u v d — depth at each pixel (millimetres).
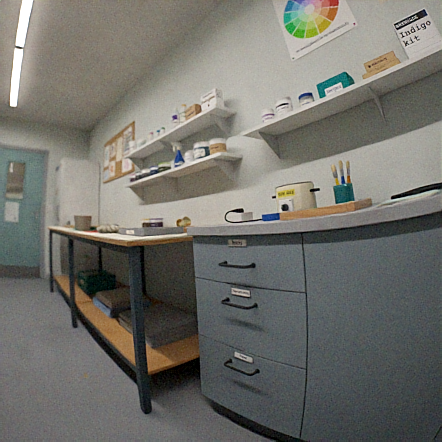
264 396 560
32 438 422
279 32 1467
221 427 616
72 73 2839
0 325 1457
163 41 2448
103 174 3617
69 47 2397
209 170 1807
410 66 713
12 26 1992
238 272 792
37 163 3899
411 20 725
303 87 1290
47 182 3904
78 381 943
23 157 3787
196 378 1035
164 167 2057
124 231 1321
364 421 289
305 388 476
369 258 477
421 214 391
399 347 336
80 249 3239
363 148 984
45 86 3046
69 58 2566
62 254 3073
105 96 3435
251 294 728
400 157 841
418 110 797
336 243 555
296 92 1323
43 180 3864
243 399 613
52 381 893
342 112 1091
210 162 1639
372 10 989
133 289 937
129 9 2014
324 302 534
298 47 1339
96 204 3596
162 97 2541
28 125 3986
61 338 1463
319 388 443
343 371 417
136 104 3044
